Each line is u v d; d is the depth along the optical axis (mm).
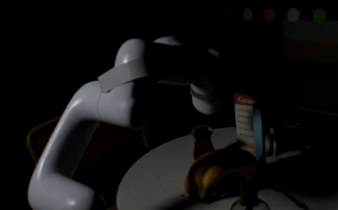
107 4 3740
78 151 827
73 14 3886
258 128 1027
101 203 720
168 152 1210
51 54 3464
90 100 795
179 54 812
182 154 1189
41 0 3267
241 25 1780
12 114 1780
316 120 1888
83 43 3771
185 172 1097
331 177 1003
